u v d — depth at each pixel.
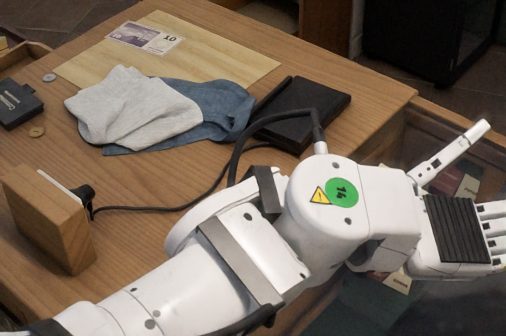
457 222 0.642
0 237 0.877
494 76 2.684
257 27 1.236
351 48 2.721
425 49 2.533
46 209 0.783
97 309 0.477
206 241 0.529
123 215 0.905
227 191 0.546
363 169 0.585
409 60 2.613
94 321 0.468
